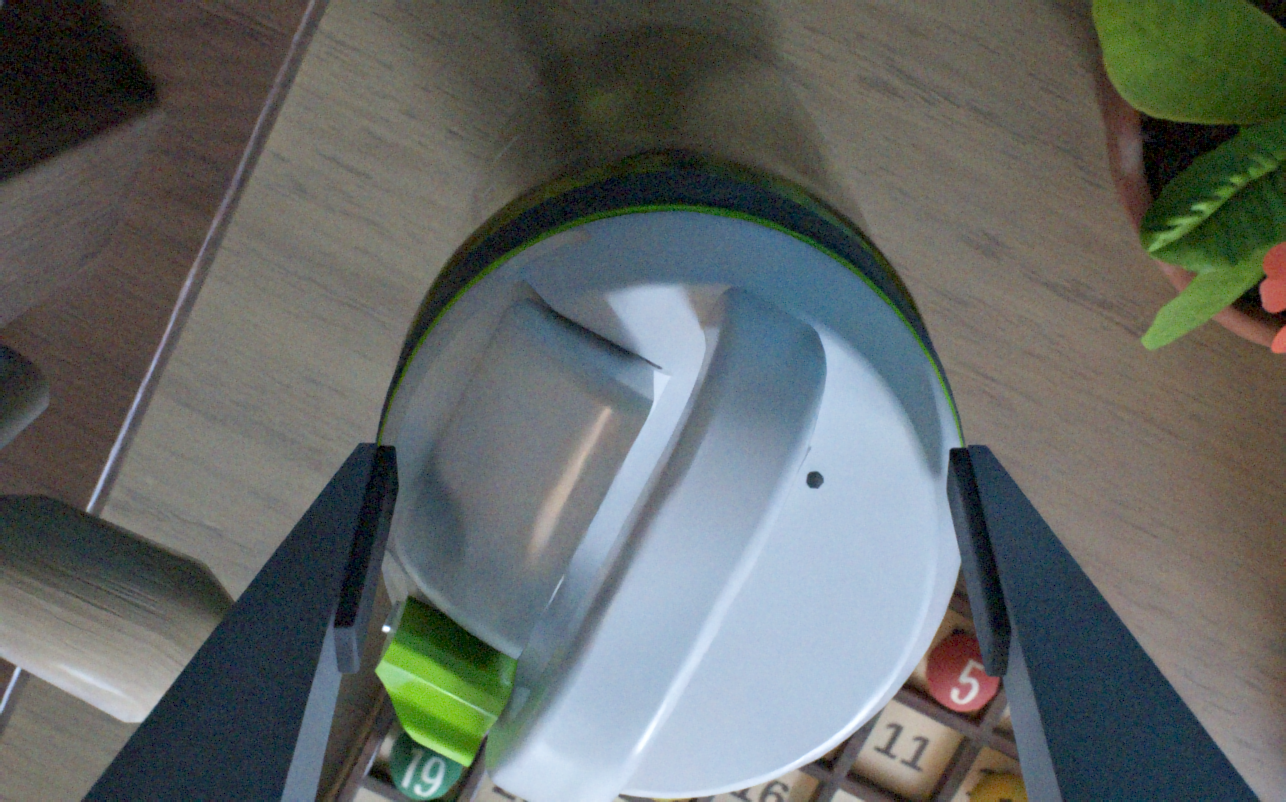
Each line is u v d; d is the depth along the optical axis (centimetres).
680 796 21.9
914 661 22.1
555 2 44.0
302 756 16.8
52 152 35.1
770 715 21.6
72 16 42.7
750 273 20.7
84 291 44.2
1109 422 46.4
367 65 44.3
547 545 19.9
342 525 19.6
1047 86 44.4
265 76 43.0
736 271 20.6
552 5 44.0
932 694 46.0
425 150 44.8
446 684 20.3
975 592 19.1
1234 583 47.4
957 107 44.5
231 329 45.9
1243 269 34.5
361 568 19.1
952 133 44.7
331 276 45.6
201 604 24.2
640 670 18.6
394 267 45.5
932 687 45.7
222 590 24.9
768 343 19.1
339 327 45.9
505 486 20.1
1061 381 46.1
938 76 44.4
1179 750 16.4
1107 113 37.5
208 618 24.2
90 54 42.9
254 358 46.1
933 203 45.1
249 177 44.4
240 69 43.0
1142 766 16.2
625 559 18.4
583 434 19.7
